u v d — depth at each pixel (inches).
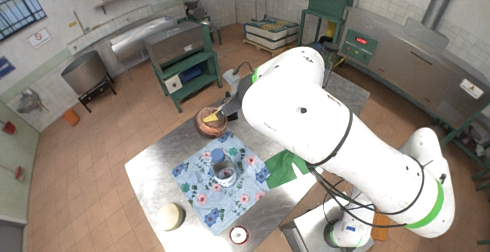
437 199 6.33
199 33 70.94
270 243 47.12
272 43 116.62
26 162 52.71
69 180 56.29
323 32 118.23
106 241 41.82
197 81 90.07
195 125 21.17
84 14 70.98
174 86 72.41
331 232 24.23
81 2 64.35
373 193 7.93
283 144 8.58
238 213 23.92
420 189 6.55
